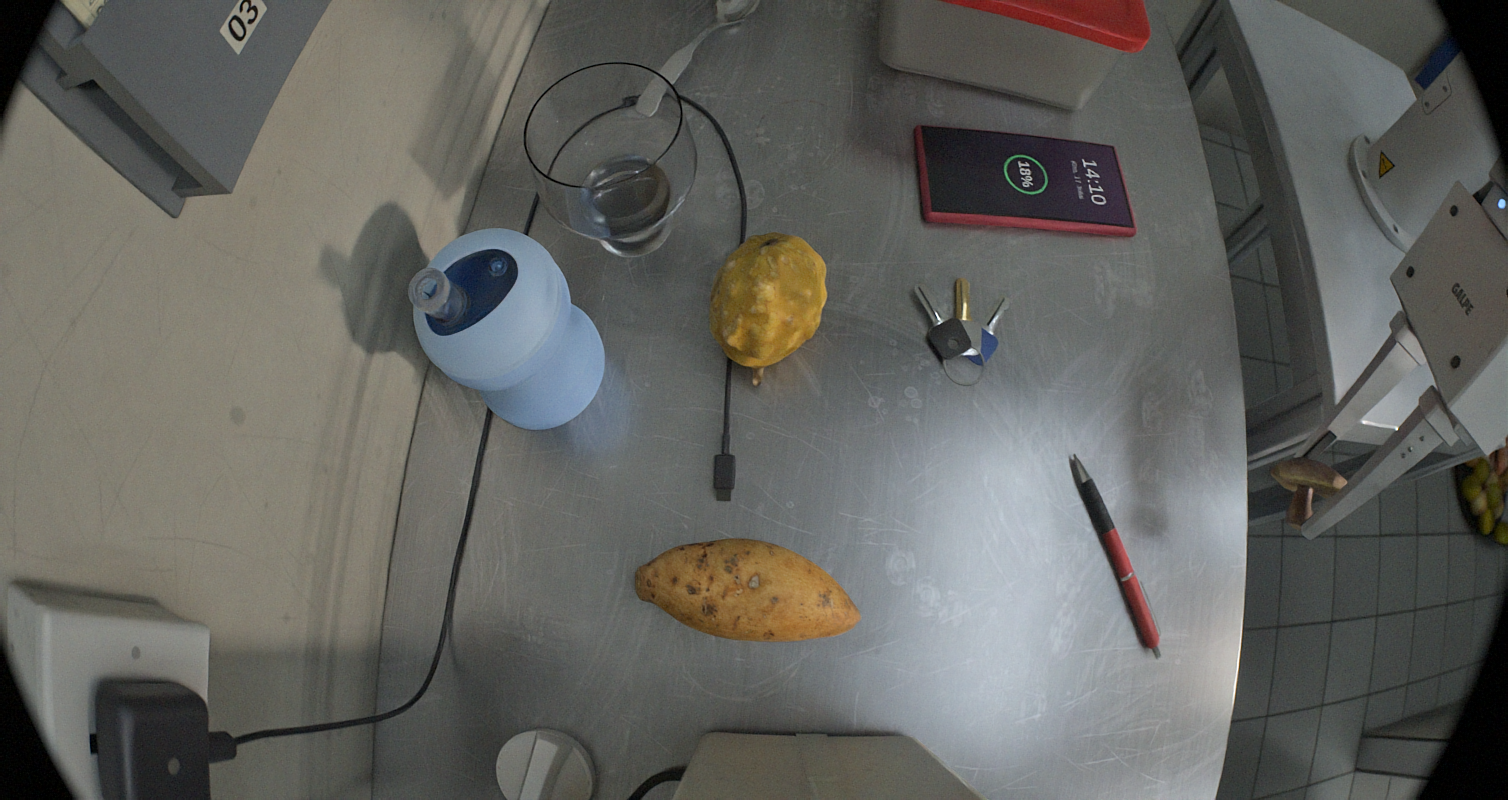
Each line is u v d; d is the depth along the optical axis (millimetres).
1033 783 344
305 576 303
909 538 391
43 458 136
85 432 157
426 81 368
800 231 447
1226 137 1485
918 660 370
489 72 449
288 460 289
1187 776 336
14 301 118
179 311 205
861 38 496
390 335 380
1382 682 1054
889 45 494
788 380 419
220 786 211
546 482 405
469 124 437
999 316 426
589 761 352
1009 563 384
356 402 350
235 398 246
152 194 175
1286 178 428
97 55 109
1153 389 412
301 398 297
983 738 355
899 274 437
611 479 405
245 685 245
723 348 400
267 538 272
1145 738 347
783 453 407
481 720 364
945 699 363
